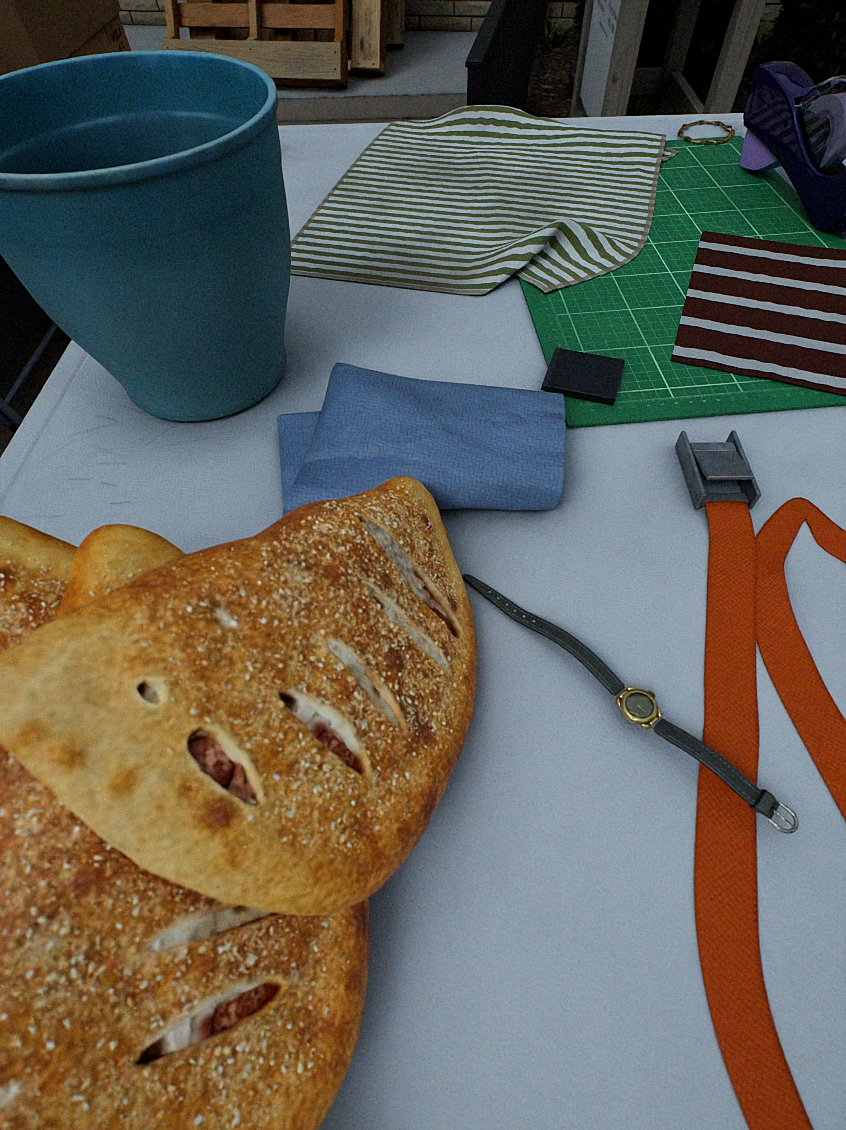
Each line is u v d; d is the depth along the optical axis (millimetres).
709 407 402
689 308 468
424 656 247
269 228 332
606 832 254
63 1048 144
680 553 337
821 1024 215
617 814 258
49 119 358
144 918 163
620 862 247
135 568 211
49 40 1259
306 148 677
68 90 356
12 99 340
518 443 352
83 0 1375
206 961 170
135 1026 156
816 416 399
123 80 363
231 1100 167
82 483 381
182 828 163
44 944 147
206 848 164
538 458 346
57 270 297
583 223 550
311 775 190
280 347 416
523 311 479
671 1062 210
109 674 162
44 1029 142
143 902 164
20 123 347
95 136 376
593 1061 211
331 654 208
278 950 188
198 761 172
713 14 2368
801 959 226
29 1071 138
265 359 399
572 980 224
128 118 377
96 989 152
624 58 1834
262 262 338
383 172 632
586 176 607
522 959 229
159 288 309
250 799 176
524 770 270
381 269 519
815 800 259
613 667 298
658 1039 214
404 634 239
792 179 545
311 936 198
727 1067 208
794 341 440
